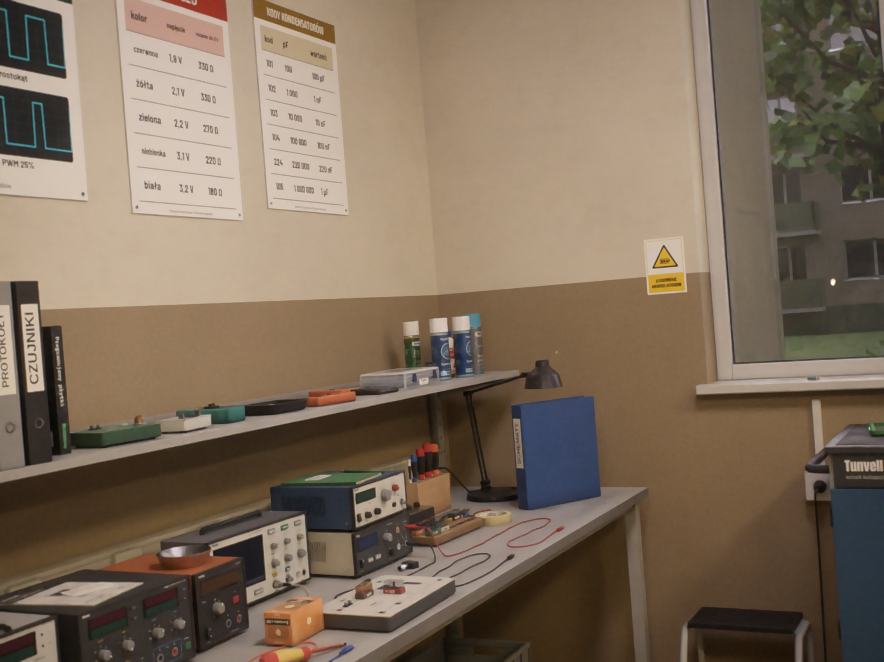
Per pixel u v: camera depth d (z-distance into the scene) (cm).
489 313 385.8
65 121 241.7
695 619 334.7
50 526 231.6
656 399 359.5
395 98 376.4
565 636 378.1
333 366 331.7
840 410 333.3
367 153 357.4
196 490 273.3
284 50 318.2
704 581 355.0
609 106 362.3
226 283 288.8
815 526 338.3
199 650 208.7
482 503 347.7
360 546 258.5
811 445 337.7
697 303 351.9
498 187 382.0
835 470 283.2
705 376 351.8
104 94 253.5
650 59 355.3
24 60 232.5
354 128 351.1
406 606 216.8
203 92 284.5
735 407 347.9
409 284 377.0
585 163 367.1
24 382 186.8
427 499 330.0
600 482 369.7
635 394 362.7
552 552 279.6
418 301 382.0
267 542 244.7
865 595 281.2
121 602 187.4
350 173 347.3
